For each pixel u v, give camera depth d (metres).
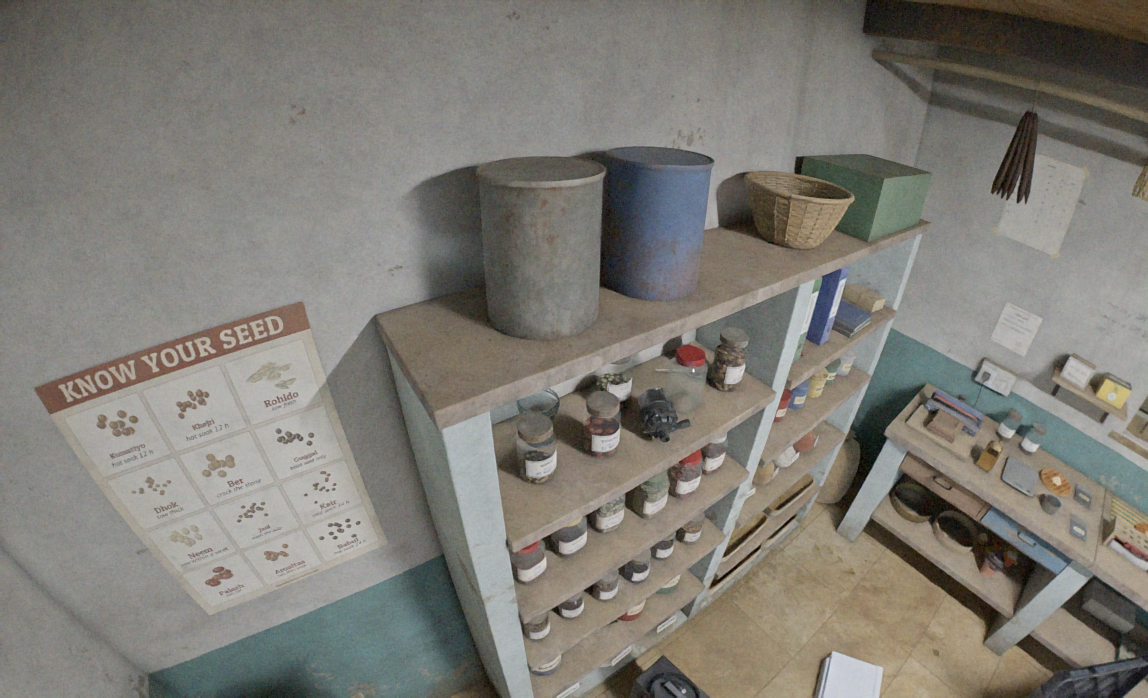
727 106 1.129
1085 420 1.621
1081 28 0.784
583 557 1.196
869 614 2.025
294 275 0.727
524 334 0.776
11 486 0.516
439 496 0.911
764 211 1.159
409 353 0.740
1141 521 1.352
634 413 1.200
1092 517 1.435
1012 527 1.594
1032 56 0.928
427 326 0.812
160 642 0.818
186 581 0.810
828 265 1.129
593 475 1.021
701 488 1.402
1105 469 1.554
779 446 1.553
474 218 0.884
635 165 0.784
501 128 0.828
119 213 0.515
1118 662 1.008
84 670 0.603
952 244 2.025
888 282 1.733
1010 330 1.874
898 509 2.241
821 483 2.341
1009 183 1.176
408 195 0.787
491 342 0.772
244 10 0.502
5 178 0.388
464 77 0.743
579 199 0.677
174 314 0.626
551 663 1.467
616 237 0.883
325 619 1.114
